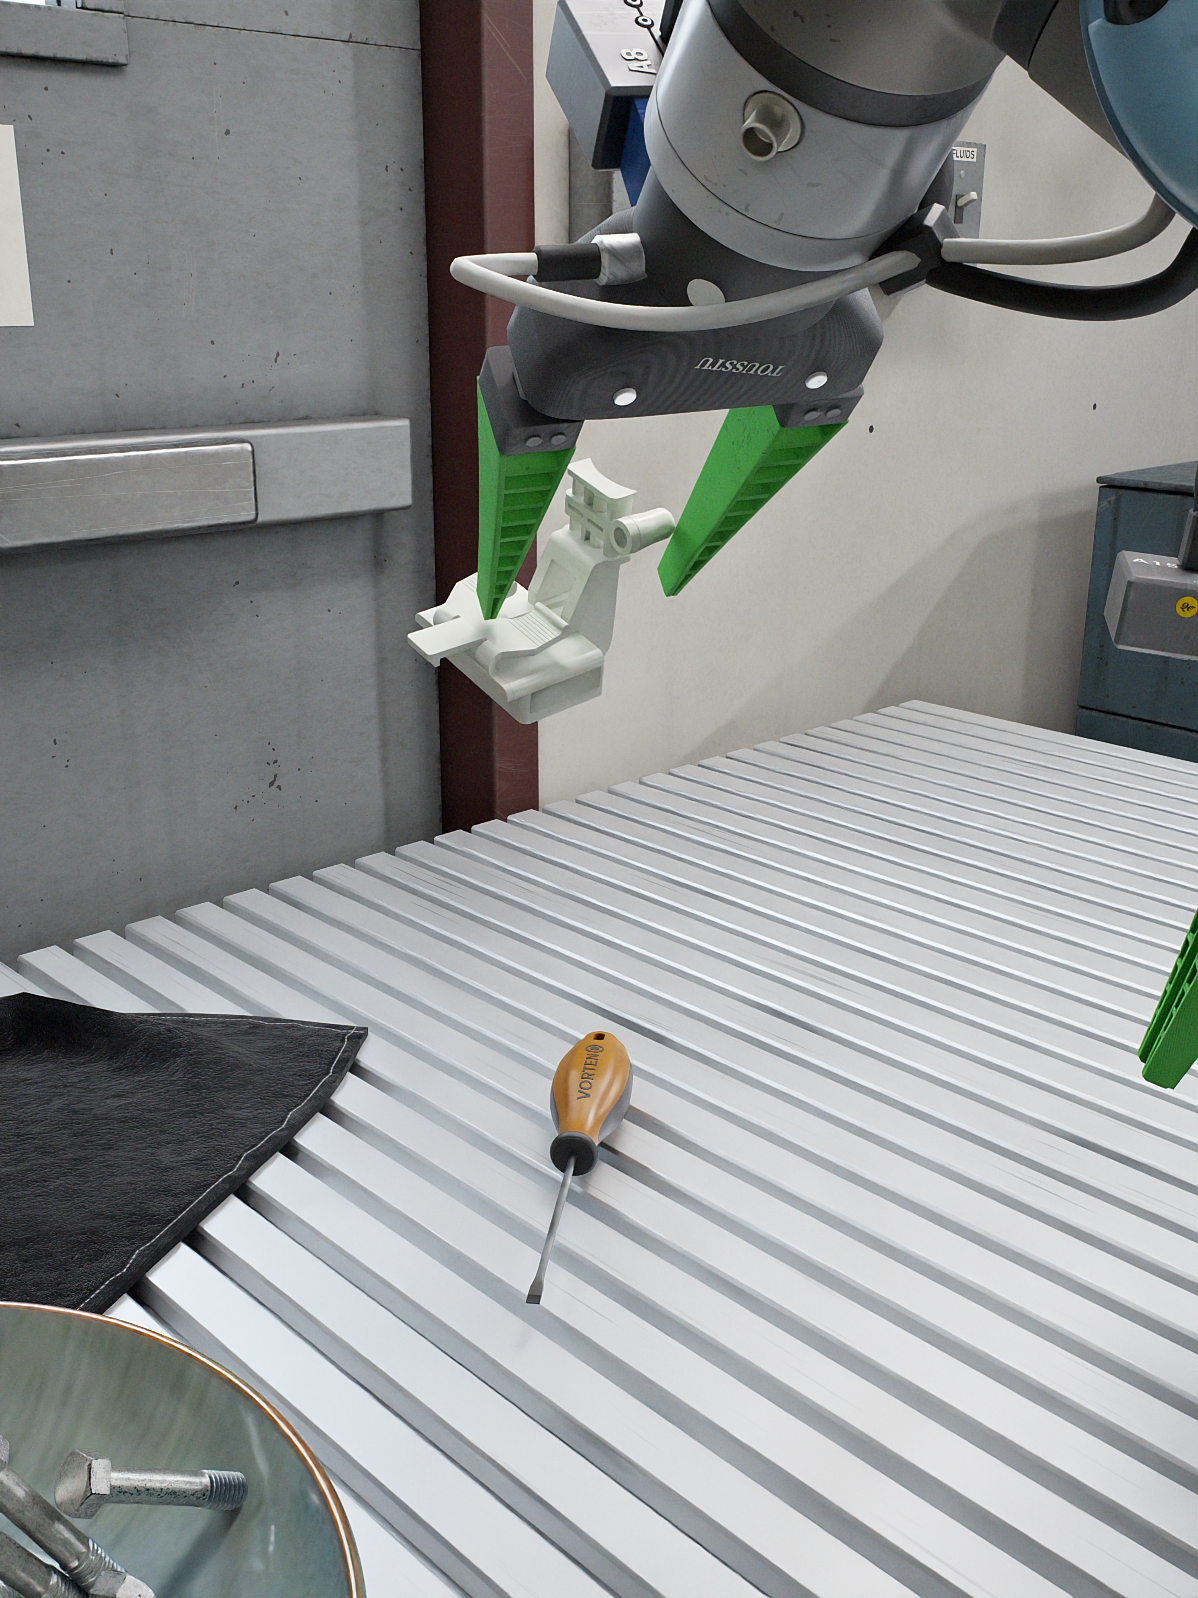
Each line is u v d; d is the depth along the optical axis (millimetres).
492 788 1338
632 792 1144
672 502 1412
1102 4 161
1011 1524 479
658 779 1173
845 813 1101
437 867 1003
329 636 1272
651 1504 499
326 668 1277
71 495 1037
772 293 344
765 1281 592
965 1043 775
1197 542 504
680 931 904
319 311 1199
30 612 1101
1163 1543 477
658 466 1390
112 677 1153
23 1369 490
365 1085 732
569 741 1394
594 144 403
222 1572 430
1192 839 1054
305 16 1138
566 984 836
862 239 341
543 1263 572
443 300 1253
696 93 323
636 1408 526
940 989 832
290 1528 424
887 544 1636
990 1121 704
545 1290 586
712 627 1485
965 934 912
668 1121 702
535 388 396
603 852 1029
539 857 1027
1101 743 1267
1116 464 1899
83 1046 747
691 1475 497
